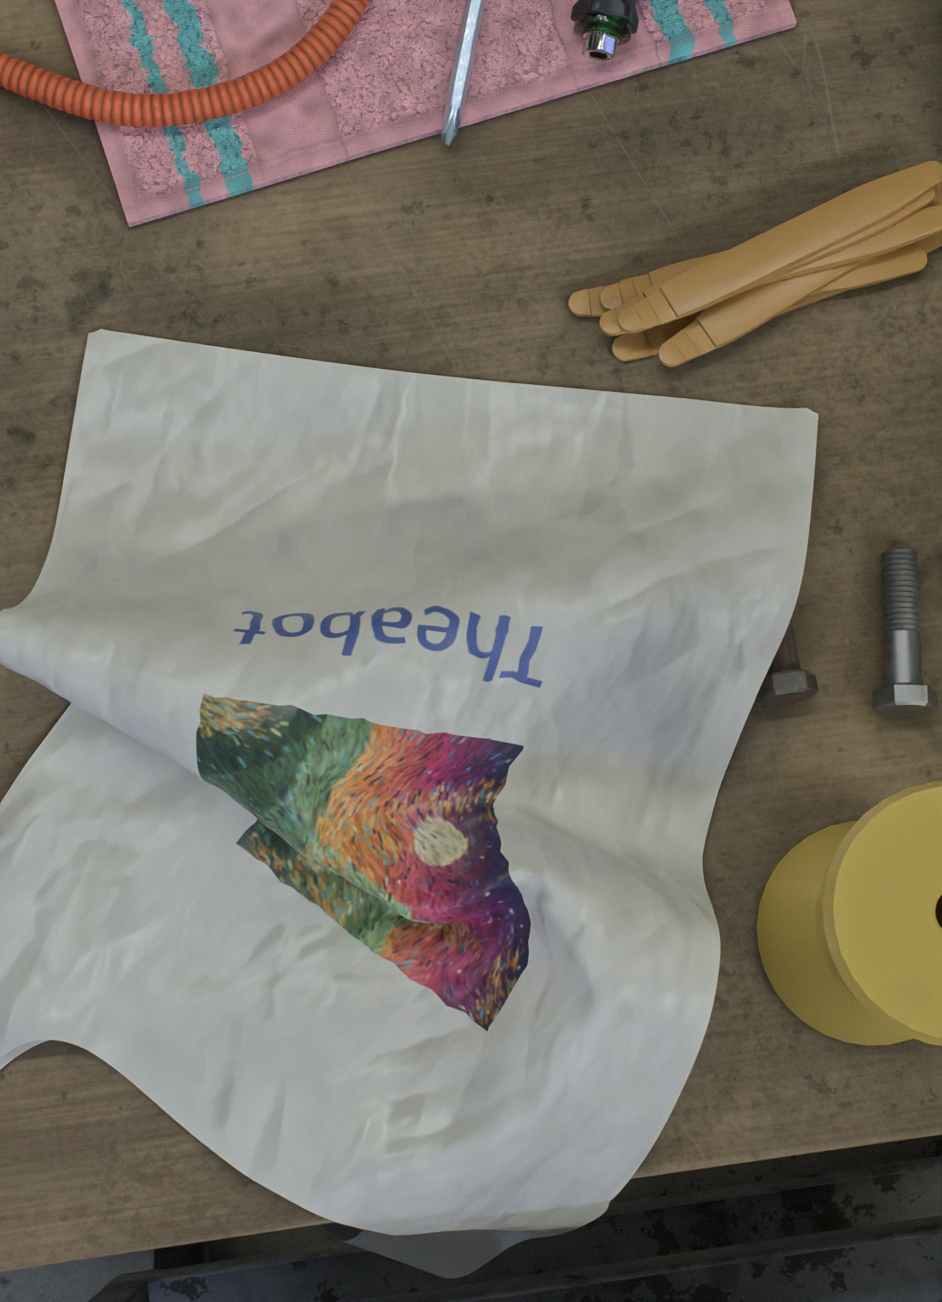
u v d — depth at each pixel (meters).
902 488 0.785
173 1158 0.744
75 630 0.720
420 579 0.743
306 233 0.796
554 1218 0.759
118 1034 0.747
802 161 0.804
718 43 0.806
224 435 0.780
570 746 0.746
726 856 0.763
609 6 0.783
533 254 0.796
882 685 0.760
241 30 0.804
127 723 0.717
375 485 0.779
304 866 0.758
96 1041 0.744
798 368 0.791
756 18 0.808
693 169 0.802
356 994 0.747
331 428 0.782
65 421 0.784
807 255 0.780
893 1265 1.084
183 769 0.762
